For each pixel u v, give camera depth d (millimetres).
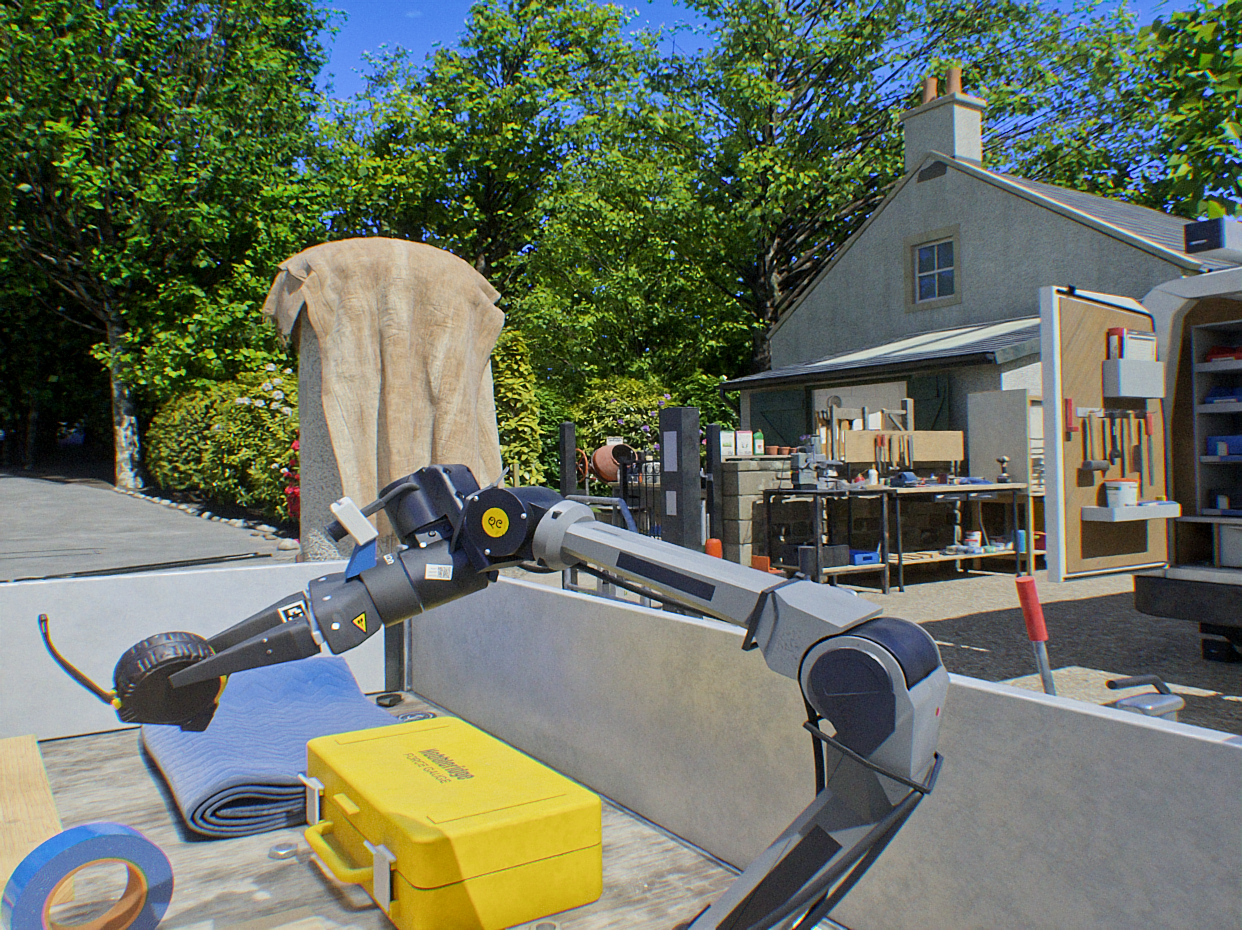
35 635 1570
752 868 577
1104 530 3800
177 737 1395
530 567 727
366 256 5183
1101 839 701
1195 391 4240
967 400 8862
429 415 5310
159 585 1670
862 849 507
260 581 1760
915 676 529
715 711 1082
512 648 1516
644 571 617
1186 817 650
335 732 1462
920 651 551
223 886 1026
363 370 5145
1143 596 4198
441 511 712
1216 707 3653
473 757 1125
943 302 12822
